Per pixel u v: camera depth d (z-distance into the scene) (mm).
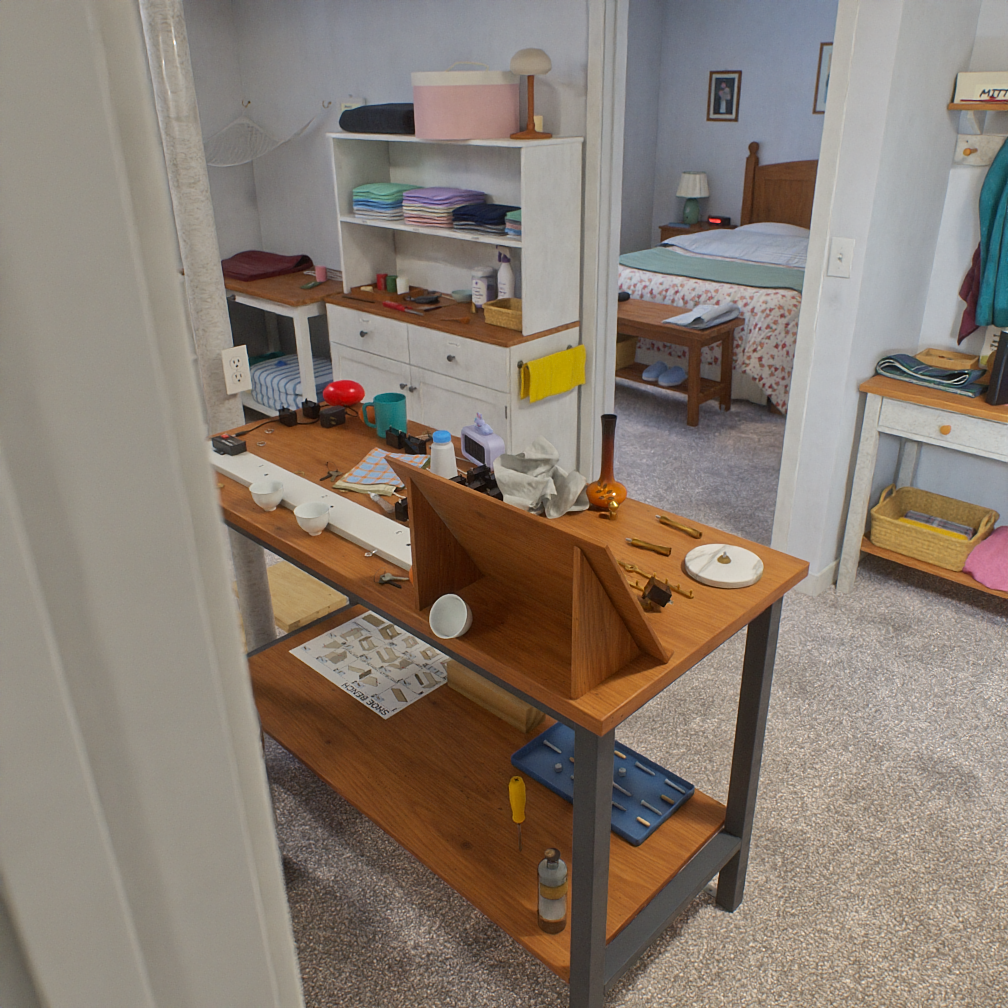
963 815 2195
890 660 2774
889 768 2347
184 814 300
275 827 1968
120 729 273
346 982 1819
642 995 1782
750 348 4657
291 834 2178
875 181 2545
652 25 6645
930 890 1997
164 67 1986
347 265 3914
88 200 223
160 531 263
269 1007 358
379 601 1542
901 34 2399
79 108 215
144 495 256
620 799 1934
